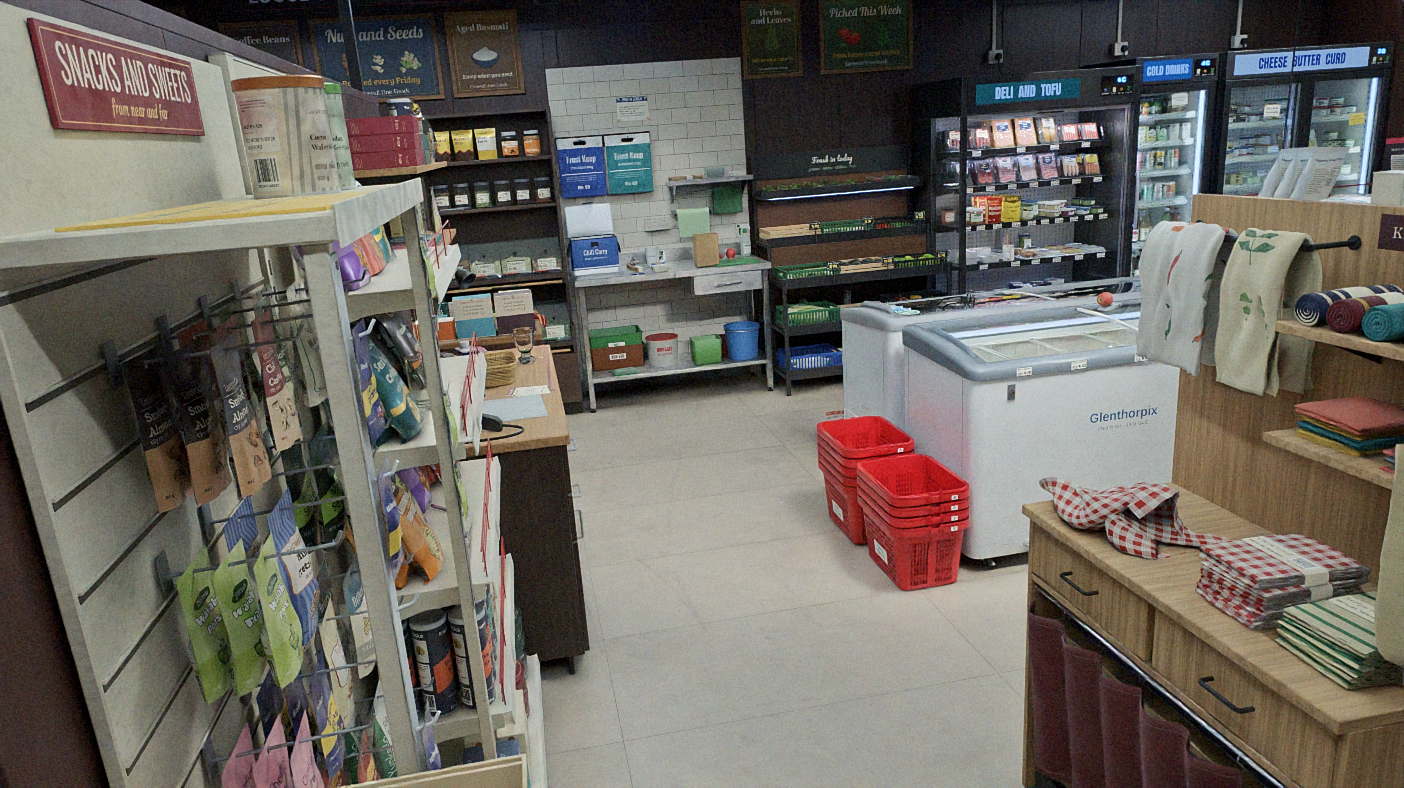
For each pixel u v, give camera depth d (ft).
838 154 21.255
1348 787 4.637
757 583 11.915
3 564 2.762
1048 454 11.494
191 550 3.991
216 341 4.630
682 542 13.285
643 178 20.472
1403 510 4.383
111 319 3.490
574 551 9.767
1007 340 13.138
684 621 11.111
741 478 15.585
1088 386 11.358
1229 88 20.361
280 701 4.540
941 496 11.015
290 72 7.372
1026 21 21.438
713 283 19.773
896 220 20.901
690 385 21.660
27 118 3.051
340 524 5.327
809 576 12.000
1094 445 11.589
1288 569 5.314
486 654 6.765
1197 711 5.636
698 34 20.127
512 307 13.699
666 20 19.929
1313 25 22.836
